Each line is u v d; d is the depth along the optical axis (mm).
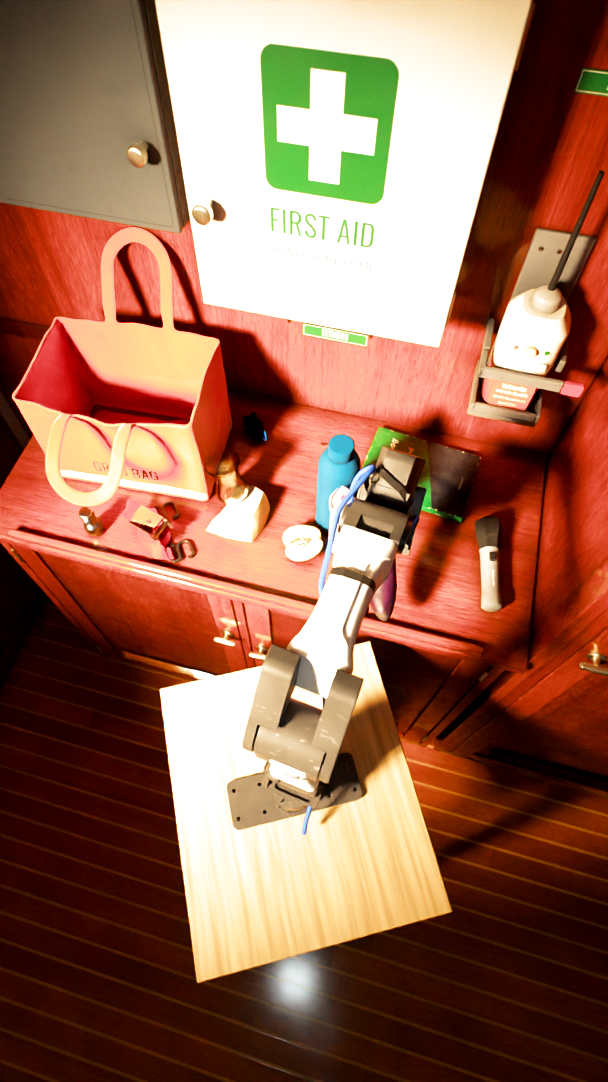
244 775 933
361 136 651
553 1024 1489
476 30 549
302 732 564
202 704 985
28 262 1146
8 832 1698
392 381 1136
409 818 903
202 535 1113
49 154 840
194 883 864
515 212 813
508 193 795
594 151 728
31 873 1650
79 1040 1478
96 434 1040
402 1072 1447
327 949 1564
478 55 564
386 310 834
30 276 1176
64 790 1750
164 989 1526
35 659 1936
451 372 1079
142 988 1527
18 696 1880
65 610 1494
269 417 1245
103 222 1004
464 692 1222
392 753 948
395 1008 1505
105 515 1134
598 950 1560
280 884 863
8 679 1906
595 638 872
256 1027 1489
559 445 1135
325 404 1240
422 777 1762
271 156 695
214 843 889
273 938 833
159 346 1089
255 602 1053
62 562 1217
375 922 841
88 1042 1476
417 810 909
